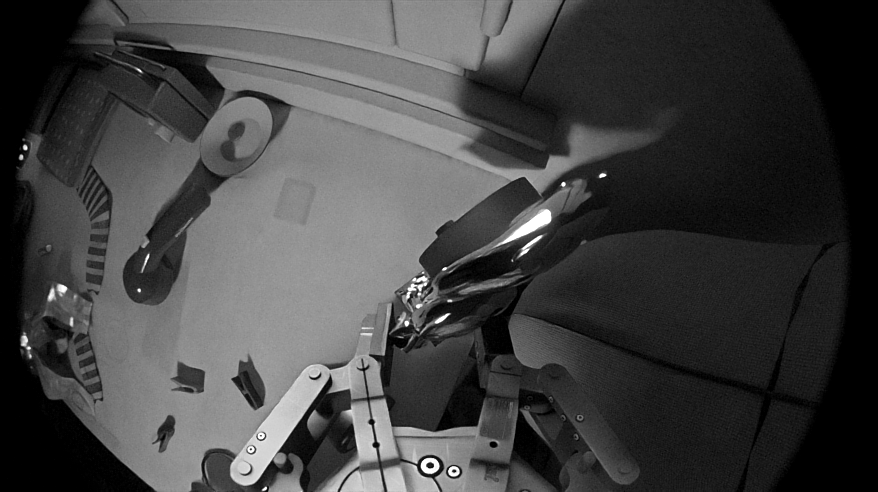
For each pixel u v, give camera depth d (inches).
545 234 3.37
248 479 3.26
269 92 14.71
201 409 13.29
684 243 6.95
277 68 13.36
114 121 15.57
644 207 13.51
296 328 14.05
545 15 6.75
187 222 12.80
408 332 4.97
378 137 15.36
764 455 2.52
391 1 7.38
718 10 4.07
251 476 3.30
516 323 11.25
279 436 3.90
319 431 4.80
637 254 7.65
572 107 9.77
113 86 11.24
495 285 3.66
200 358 13.68
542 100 10.12
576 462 3.79
